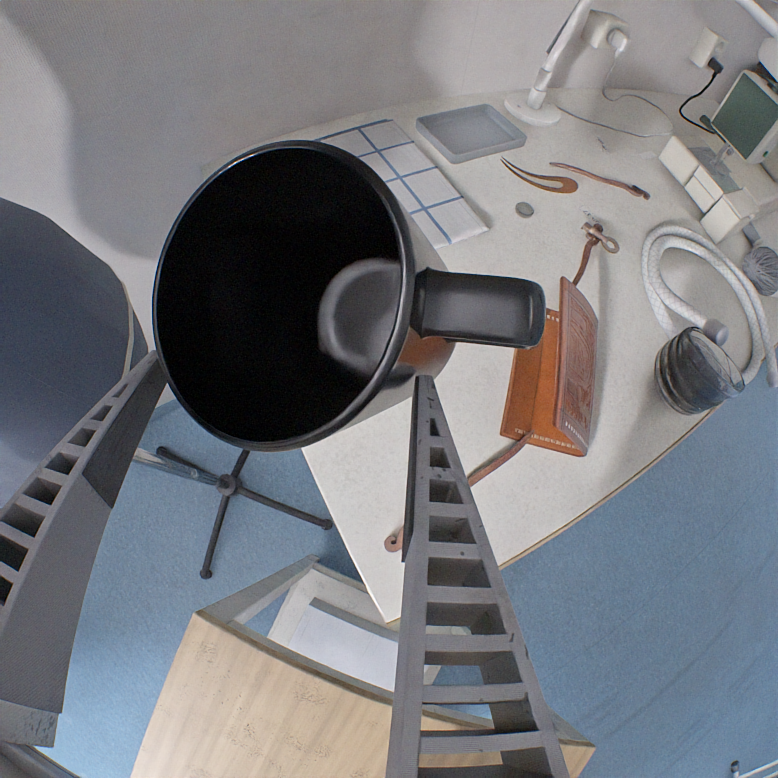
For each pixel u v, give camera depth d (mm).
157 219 545
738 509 1096
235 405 128
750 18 387
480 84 564
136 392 108
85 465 86
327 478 372
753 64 575
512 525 363
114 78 305
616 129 571
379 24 400
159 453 1068
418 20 409
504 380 409
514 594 1017
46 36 195
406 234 89
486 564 77
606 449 389
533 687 57
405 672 60
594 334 403
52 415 214
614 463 385
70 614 72
